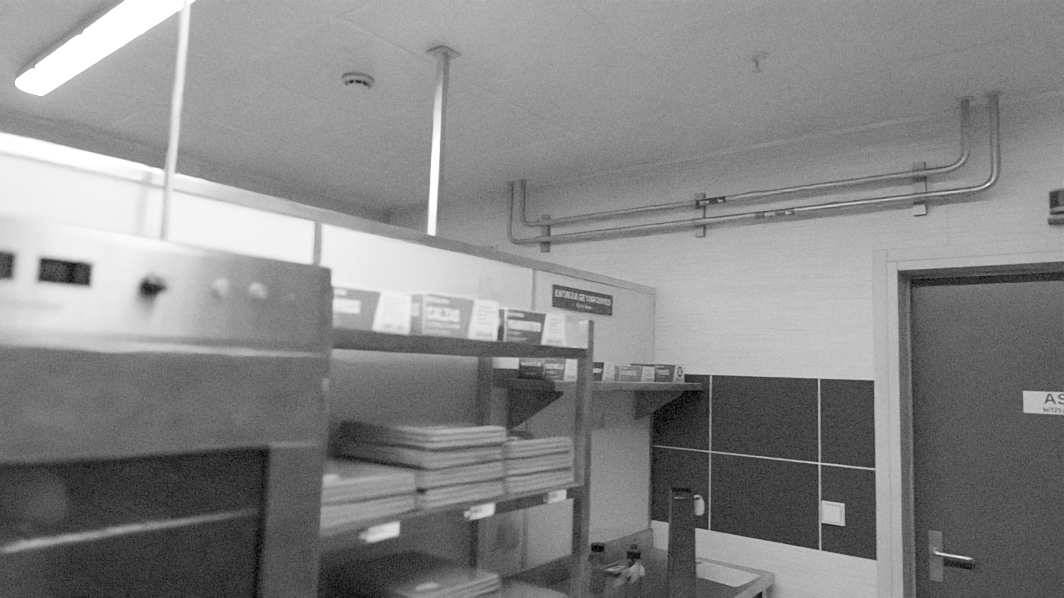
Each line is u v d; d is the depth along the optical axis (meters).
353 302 1.422
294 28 2.087
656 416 3.139
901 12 1.879
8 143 1.275
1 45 2.272
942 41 2.031
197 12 2.011
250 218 1.651
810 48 2.102
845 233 2.712
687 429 3.039
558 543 2.560
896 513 2.496
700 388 2.936
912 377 2.666
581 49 2.160
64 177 1.350
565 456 1.931
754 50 2.127
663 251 3.200
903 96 2.428
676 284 3.142
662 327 3.164
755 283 2.915
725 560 2.877
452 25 2.036
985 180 2.439
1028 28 1.941
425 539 2.049
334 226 1.837
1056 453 2.373
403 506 1.469
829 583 2.622
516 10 1.938
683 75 2.322
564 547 2.588
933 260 2.503
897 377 2.538
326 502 1.321
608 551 2.748
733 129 2.814
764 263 2.900
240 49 2.241
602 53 2.178
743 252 2.961
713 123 2.755
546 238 3.522
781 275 2.851
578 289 2.702
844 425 2.644
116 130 3.092
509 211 3.699
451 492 1.581
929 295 2.658
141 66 2.399
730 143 2.985
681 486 3.030
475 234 3.959
